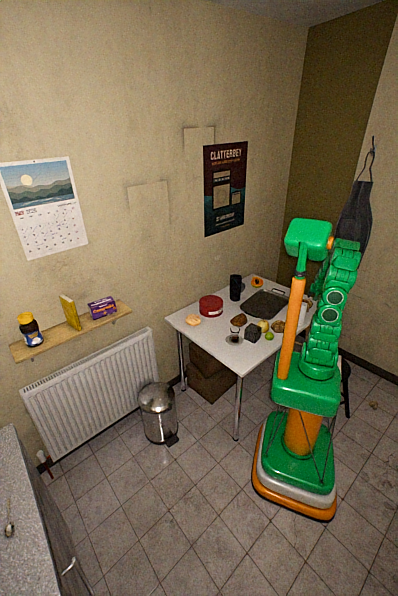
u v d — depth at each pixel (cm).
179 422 209.3
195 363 223.6
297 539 147.7
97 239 149.6
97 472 180.9
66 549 111.7
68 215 135.6
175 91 147.6
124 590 135.3
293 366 142.8
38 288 138.9
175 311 208.0
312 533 149.6
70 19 110.7
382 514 155.8
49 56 110.3
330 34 184.0
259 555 143.0
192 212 184.6
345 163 201.4
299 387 131.6
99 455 190.4
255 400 222.6
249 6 151.4
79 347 166.3
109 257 157.9
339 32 180.3
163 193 165.3
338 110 193.8
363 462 178.5
